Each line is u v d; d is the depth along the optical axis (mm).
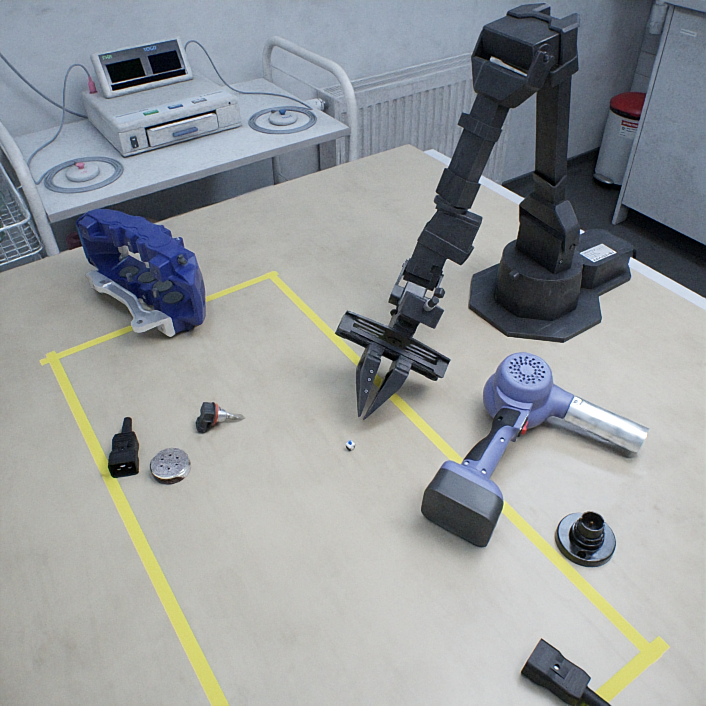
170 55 1592
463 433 839
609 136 2842
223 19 1780
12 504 763
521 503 757
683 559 697
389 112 2119
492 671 612
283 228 1231
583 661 617
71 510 756
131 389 908
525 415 774
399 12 2086
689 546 709
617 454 809
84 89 1675
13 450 826
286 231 1223
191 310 968
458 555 707
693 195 2356
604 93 2922
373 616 656
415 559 704
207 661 623
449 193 814
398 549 714
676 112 2286
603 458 805
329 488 777
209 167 1424
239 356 958
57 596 675
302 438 837
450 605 663
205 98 1528
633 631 638
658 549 707
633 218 2696
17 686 605
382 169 1414
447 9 2185
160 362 950
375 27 2067
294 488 777
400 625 648
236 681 609
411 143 2248
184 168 1421
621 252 1057
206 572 695
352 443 814
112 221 987
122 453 788
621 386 900
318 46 1991
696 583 676
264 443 831
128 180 1383
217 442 833
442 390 899
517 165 2849
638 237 2628
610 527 730
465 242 830
